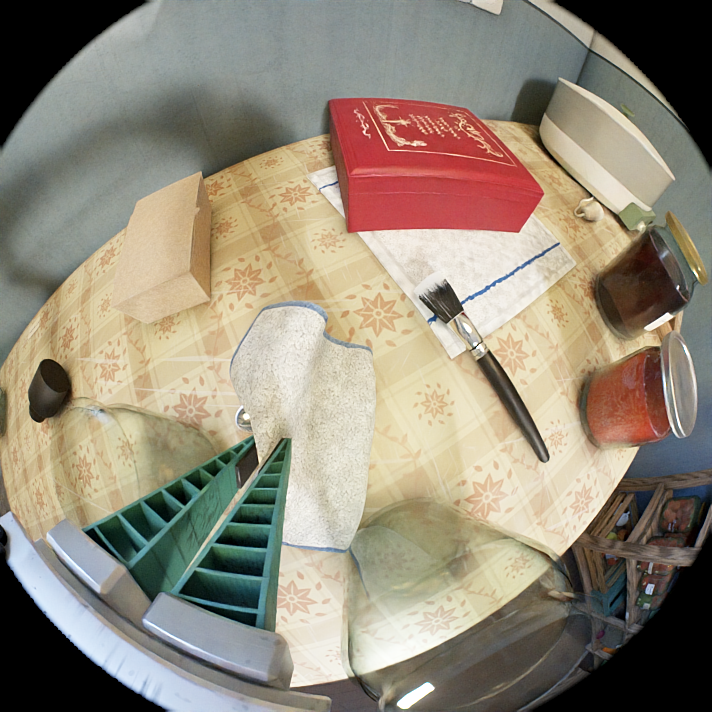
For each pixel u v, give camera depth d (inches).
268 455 4.42
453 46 8.86
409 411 8.19
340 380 6.99
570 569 28.28
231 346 8.80
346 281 9.62
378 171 7.48
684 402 3.33
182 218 8.02
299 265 9.84
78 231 9.26
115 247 10.63
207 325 9.05
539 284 9.64
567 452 7.57
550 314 9.39
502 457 7.66
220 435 7.85
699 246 7.86
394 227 10.01
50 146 3.68
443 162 7.66
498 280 9.59
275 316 5.65
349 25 6.68
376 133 8.24
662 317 5.92
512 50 8.59
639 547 12.21
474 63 10.43
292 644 5.28
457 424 8.05
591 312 9.53
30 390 5.77
